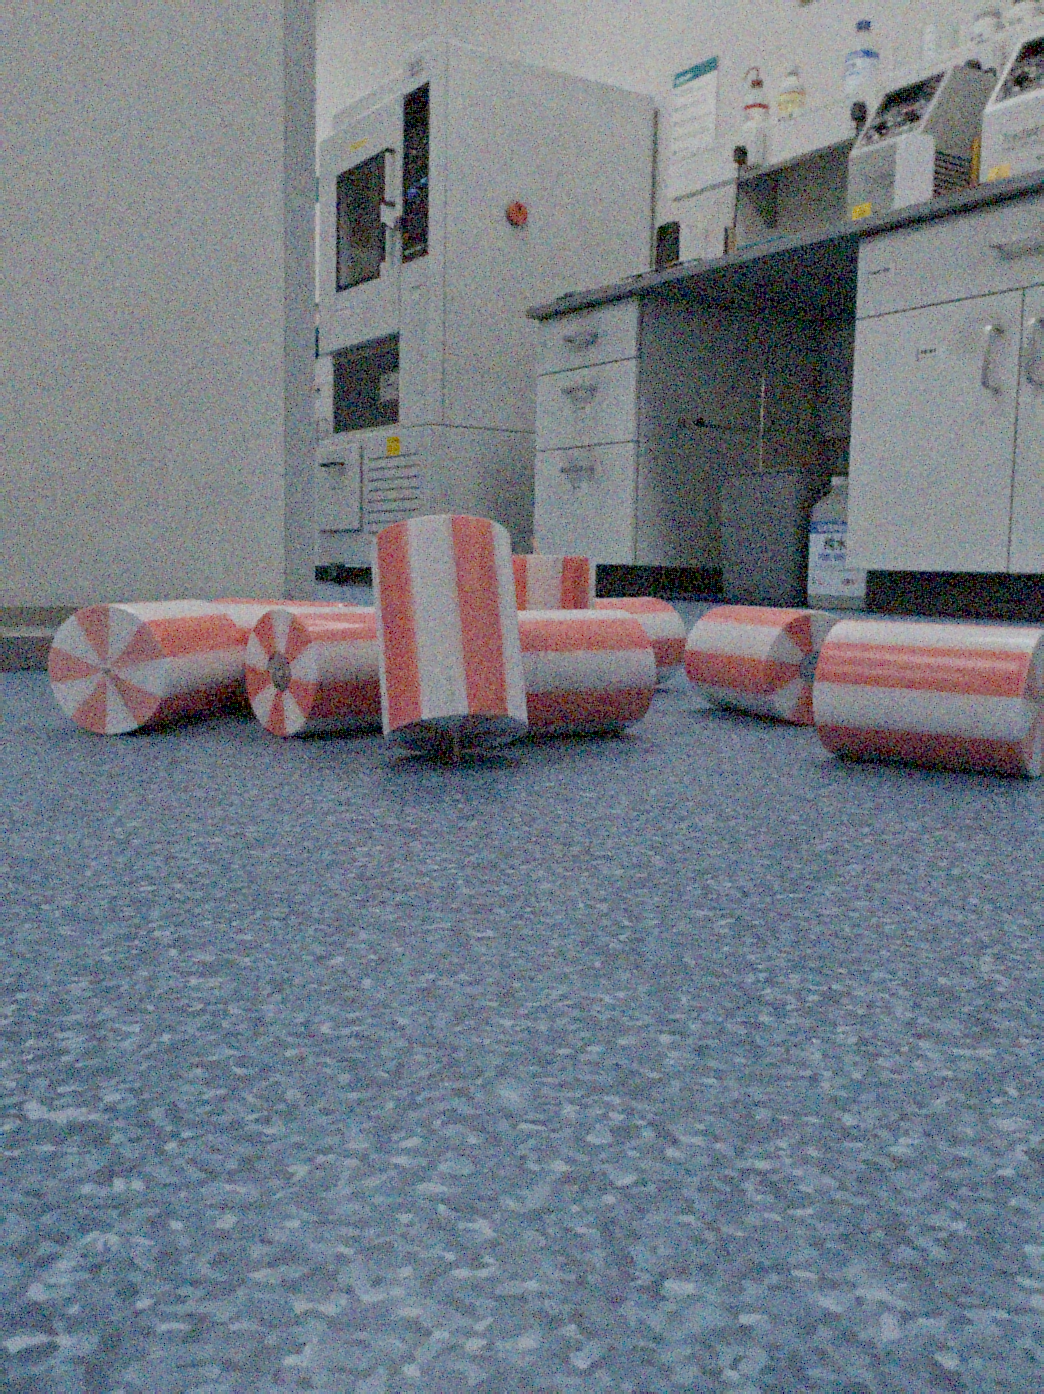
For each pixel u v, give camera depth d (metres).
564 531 3.576
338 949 0.321
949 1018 0.280
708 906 0.368
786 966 0.314
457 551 0.610
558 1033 0.267
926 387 2.537
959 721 0.595
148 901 0.362
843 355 3.570
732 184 3.980
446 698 0.589
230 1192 0.198
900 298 2.581
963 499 2.476
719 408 3.455
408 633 0.603
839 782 0.583
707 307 3.399
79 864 0.404
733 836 0.463
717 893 0.382
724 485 3.179
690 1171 0.207
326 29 6.281
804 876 0.405
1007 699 0.581
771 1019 0.277
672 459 3.383
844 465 3.651
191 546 1.905
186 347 1.873
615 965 0.312
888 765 0.636
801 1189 0.202
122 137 1.795
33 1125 0.219
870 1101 0.236
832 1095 0.238
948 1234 0.189
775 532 3.048
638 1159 0.211
